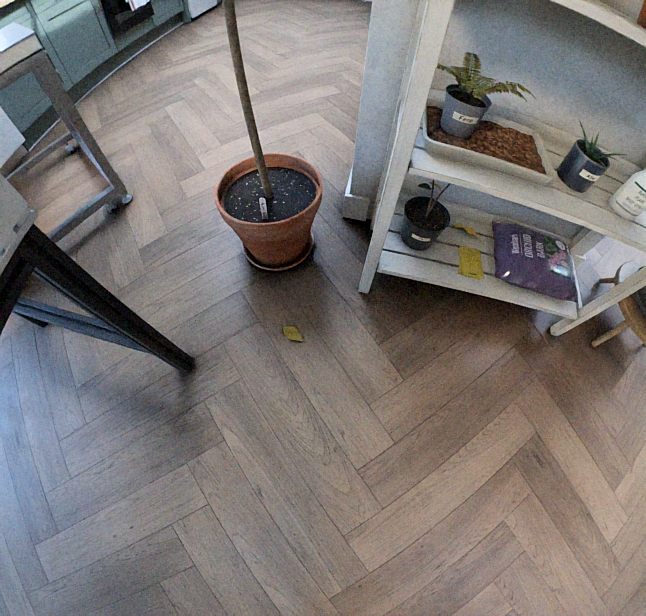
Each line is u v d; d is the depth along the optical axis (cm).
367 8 251.0
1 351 91.2
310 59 179.0
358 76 168.5
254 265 107.5
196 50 192.2
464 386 92.6
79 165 133.0
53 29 114.7
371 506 78.6
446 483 81.1
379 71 63.0
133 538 71.4
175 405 87.9
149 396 88.5
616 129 54.7
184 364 86.0
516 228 87.6
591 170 48.9
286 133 138.9
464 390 92.1
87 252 109.5
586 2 20.1
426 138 53.1
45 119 145.7
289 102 151.8
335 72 170.1
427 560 72.3
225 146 134.6
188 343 95.7
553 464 82.4
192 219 115.7
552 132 61.3
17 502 70.6
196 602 65.5
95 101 163.7
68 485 75.4
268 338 97.2
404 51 56.7
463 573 70.3
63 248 110.5
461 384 92.8
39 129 144.4
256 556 72.2
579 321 86.9
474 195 92.9
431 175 54.7
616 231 51.7
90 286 44.5
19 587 58.9
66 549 67.2
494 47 49.7
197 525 74.7
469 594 67.6
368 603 67.4
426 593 68.3
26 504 70.9
